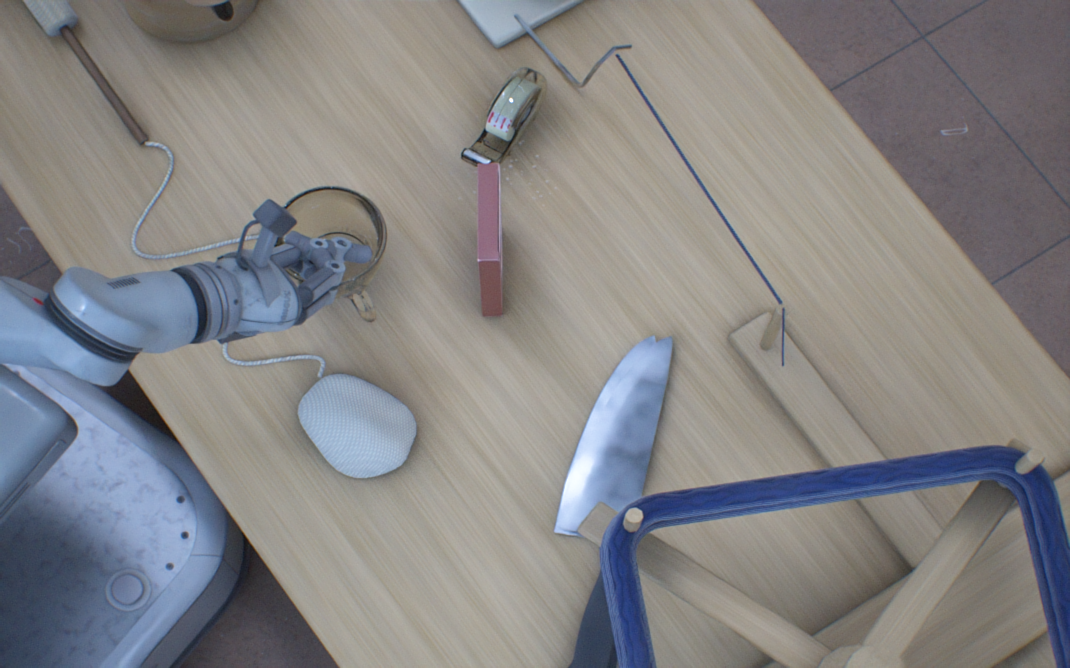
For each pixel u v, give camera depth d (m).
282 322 1.452
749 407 1.659
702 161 1.720
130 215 1.703
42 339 1.350
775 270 1.692
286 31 1.752
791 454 1.648
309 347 1.671
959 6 2.615
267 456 1.645
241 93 1.735
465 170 1.716
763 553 1.624
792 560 1.623
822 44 2.598
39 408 1.814
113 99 1.718
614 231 1.701
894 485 1.485
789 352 1.658
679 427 1.654
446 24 1.755
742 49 1.749
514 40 1.751
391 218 1.703
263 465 1.643
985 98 2.579
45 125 1.726
